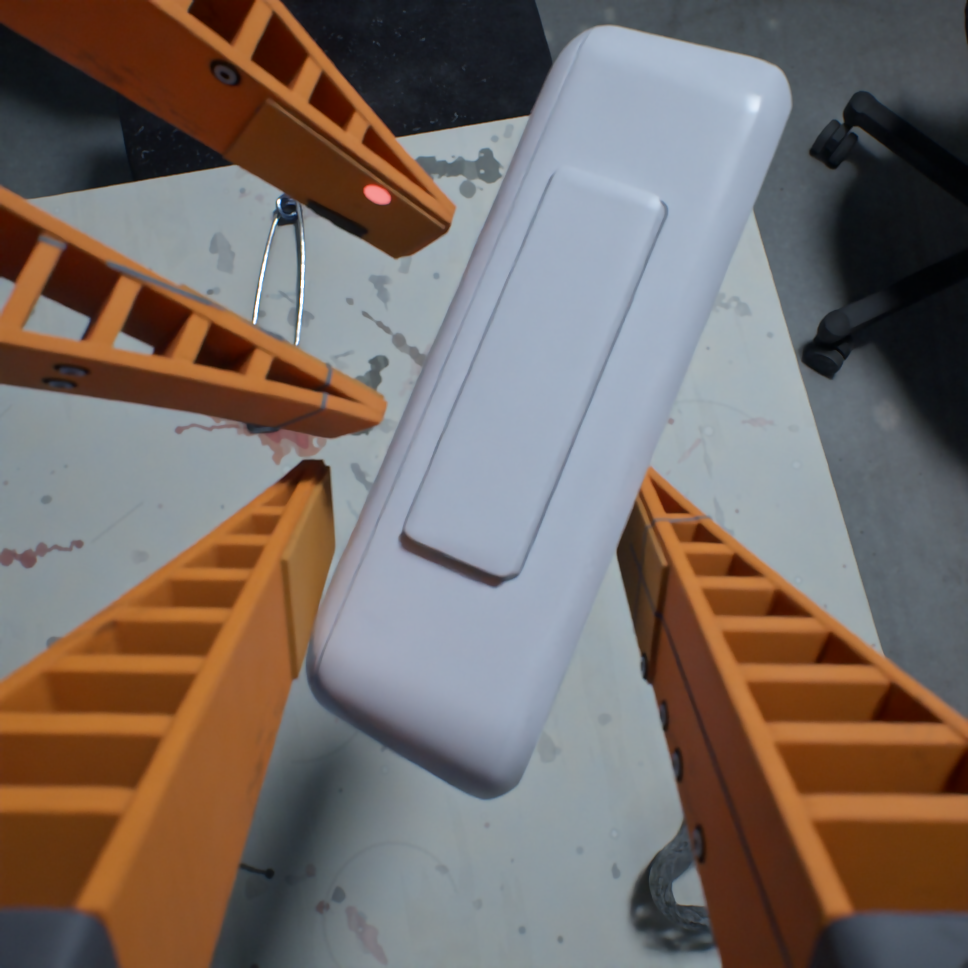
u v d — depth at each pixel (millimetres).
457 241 440
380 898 369
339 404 127
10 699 86
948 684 1098
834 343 1142
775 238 1237
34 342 102
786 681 92
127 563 400
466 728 124
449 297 433
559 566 125
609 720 387
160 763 76
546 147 135
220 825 90
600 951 366
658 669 122
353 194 141
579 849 375
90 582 397
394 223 146
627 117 133
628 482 128
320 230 440
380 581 129
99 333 107
